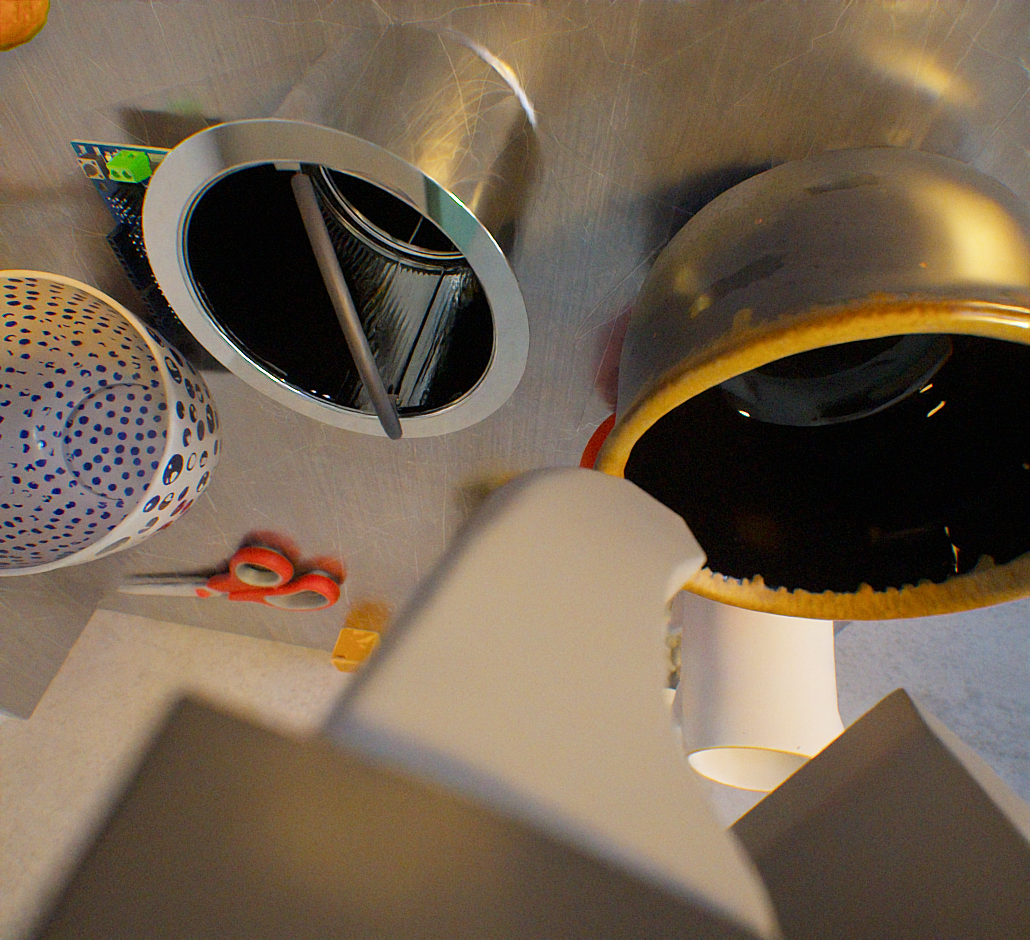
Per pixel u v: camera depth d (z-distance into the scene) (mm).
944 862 65
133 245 211
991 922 57
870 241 119
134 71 179
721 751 272
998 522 165
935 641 658
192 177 121
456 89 146
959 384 186
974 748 597
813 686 236
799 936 75
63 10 169
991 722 613
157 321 230
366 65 141
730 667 242
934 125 157
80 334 254
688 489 199
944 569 172
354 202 199
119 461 275
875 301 105
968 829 65
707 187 179
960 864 64
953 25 141
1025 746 602
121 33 171
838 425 212
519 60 161
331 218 197
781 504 206
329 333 182
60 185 214
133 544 233
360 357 119
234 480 354
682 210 186
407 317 195
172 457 212
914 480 191
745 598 189
